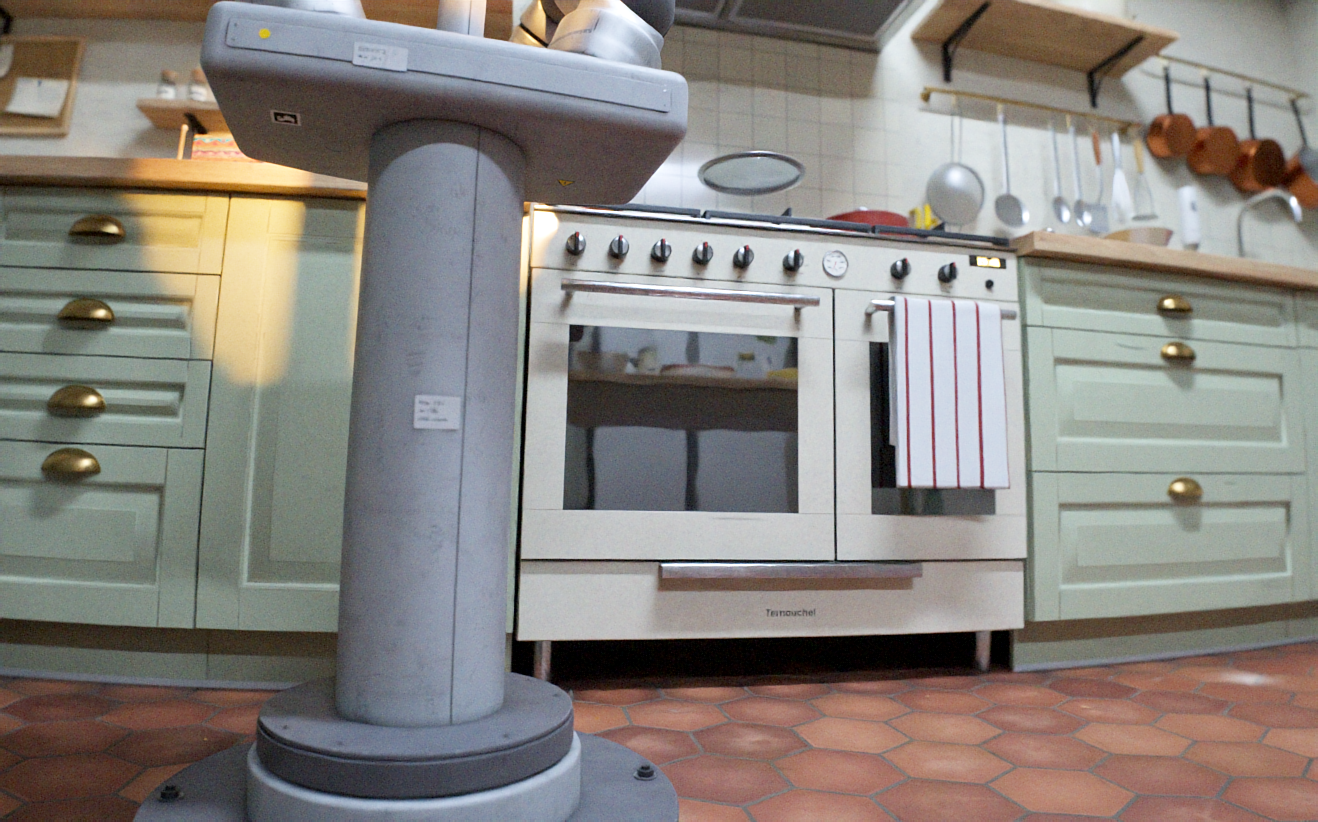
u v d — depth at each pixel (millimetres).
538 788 674
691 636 1361
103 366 1217
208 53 660
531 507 1328
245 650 1266
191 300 1261
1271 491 1612
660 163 868
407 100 725
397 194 757
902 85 2217
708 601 1374
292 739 639
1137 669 1491
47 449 1185
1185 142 2279
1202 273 1624
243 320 1268
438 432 728
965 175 2095
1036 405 1519
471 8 817
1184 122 2264
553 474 1341
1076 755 1007
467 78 731
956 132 2232
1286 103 2528
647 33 907
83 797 762
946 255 1537
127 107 1817
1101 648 1556
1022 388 1542
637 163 864
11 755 844
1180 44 2455
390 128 774
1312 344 1686
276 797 626
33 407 1193
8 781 767
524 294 1359
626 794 780
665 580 1365
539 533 1325
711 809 853
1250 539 1587
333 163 874
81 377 1208
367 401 741
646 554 1354
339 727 679
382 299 748
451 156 761
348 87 703
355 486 738
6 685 1125
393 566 709
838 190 2130
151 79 1835
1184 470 1570
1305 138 2389
